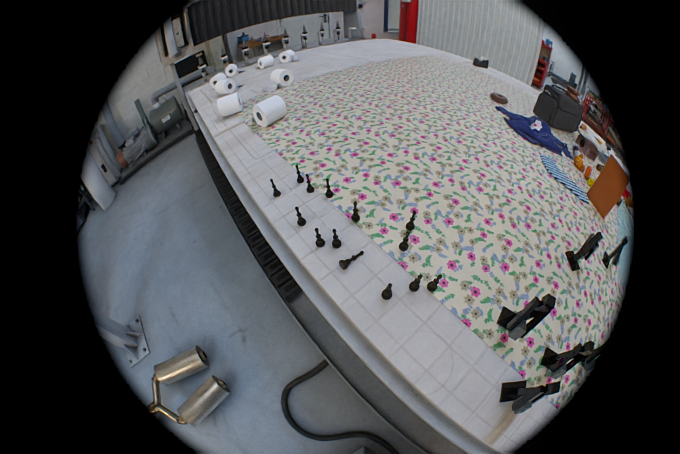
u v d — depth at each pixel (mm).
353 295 325
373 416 764
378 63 1069
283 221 410
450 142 562
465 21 1992
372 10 3031
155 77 1804
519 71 1948
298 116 661
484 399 218
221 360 893
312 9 1557
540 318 217
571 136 693
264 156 537
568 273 318
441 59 1243
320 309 337
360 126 608
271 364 906
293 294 959
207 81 1219
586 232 374
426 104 712
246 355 924
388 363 285
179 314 1018
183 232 1376
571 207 423
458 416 209
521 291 311
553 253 349
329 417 762
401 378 271
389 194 444
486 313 296
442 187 456
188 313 1029
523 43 1612
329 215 416
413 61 1133
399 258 359
